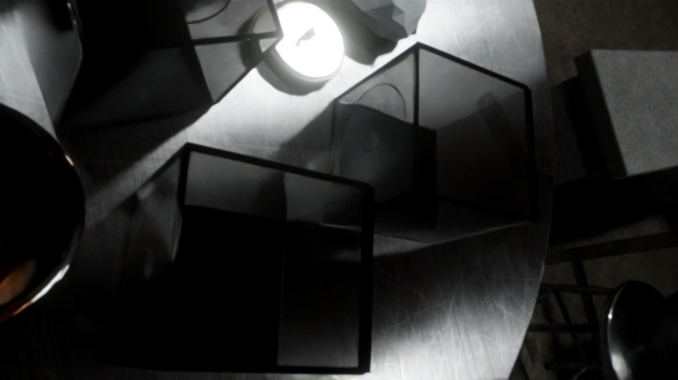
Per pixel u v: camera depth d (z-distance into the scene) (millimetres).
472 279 359
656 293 1429
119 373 239
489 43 420
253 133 298
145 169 263
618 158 1516
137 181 260
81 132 252
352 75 343
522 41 442
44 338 227
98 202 249
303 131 315
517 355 366
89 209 247
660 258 2319
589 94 1556
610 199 2219
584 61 1555
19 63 244
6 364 218
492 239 376
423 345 327
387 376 309
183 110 279
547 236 407
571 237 2037
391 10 329
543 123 434
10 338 221
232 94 296
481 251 369
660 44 2726
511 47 433
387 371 310
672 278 2334
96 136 255
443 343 335
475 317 353
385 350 312
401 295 326
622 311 1338
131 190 258
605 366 1291
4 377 217
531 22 454
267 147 300
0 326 220
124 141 261
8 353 219
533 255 395
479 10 422
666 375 1378
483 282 363
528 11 455
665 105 1686
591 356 1953
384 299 319
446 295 344
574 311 1957
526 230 397
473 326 351
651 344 1374
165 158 270
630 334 1337
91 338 236
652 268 2272
